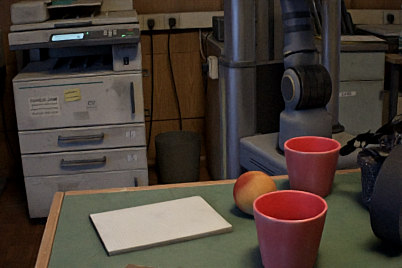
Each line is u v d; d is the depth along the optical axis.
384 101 3.018
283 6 1.310
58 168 2.571
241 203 0.954
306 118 1.302
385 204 0.783
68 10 2.820
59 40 2.314
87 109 2.511
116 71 2.484
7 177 3.179
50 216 0.986
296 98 1.285
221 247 0.866
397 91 2.763
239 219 0.962
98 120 2.534
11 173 3.272
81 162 2.536
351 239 0.872
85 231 0.928
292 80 1.284
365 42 2.704
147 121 3.329
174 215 0.963
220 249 0.859
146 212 0.978
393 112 2.794
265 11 1.425
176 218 0.951
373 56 2.694
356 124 2.787
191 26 3.149
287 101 1.319
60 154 2.550
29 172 2.556
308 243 0.750
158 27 3.116
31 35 2.385
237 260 0.825
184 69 3.263
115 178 2.626
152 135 3.351
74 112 2.506
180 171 3.049
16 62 3.102
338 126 1.518
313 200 0.809
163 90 3.281
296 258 0.757
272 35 1.448
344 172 1.161
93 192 1.093
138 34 2.368
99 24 2.453
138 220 0.946
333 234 0.892
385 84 3.176
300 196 0.824
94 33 2.380
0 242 2.502
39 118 2.489
